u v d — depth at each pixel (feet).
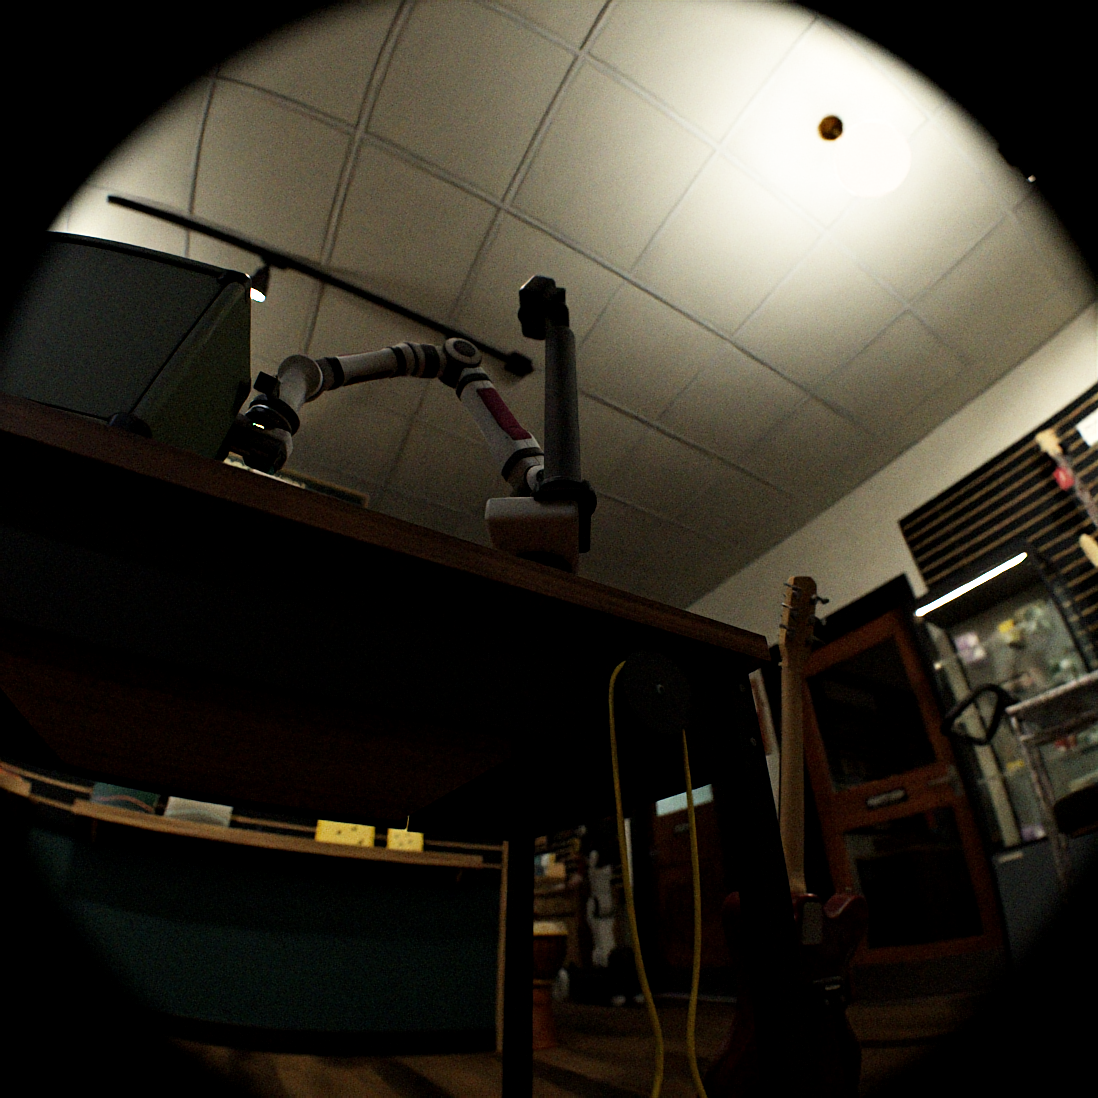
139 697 1.350
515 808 3.054
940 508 9.412
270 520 1.279
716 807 12.602
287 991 5.662
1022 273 7.224
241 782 2.107
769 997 1.358
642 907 13.309
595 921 12.219
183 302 1.586
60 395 1.239
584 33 5.204
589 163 6.416
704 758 1.692
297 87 5.487
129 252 1.606
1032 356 8.396
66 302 1.393
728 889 11.152
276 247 7.148
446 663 1.411
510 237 7.200
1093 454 7.140
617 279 7.717
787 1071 1.219
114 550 1.120
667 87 5.674
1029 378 8.393
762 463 10.789
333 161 6.269
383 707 1.268
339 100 5.677
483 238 7.202
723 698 1.883
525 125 6.039
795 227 7.016
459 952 6.854
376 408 9.589
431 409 9.634
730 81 5.579
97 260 1.530
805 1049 1.273
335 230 7.014
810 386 9.240
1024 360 8.522
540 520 2.193
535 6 4.949
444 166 6.409
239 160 6.127
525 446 2.777
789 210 6.829
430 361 2.857
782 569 12.616
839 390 9.296
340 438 10.148
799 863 2.719
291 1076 4.339
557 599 1.588
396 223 6.983
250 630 1.199
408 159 6.304
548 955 7.046
